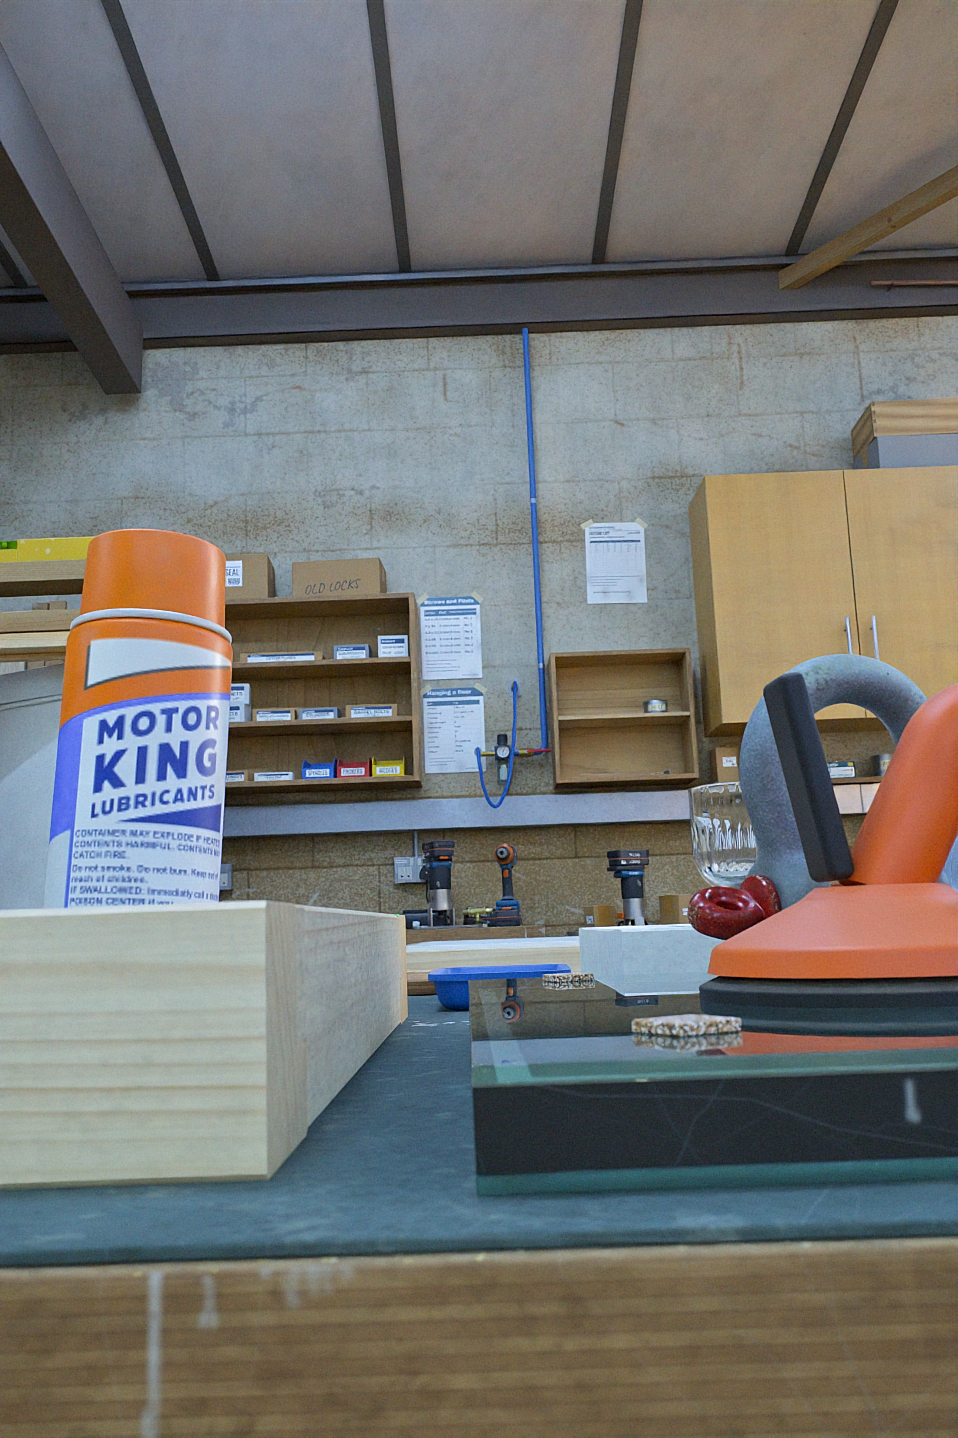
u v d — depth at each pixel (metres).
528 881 4.121
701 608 4.159
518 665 4.249
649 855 3.815
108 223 4.192
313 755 4.198
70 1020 0.254
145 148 3.843
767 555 3.972
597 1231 0.200
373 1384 0.195
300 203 4.124
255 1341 0.196
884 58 3.586
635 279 4.487
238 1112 0.251
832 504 3.998
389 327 4.394
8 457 4.412
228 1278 0.198
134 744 0.570
